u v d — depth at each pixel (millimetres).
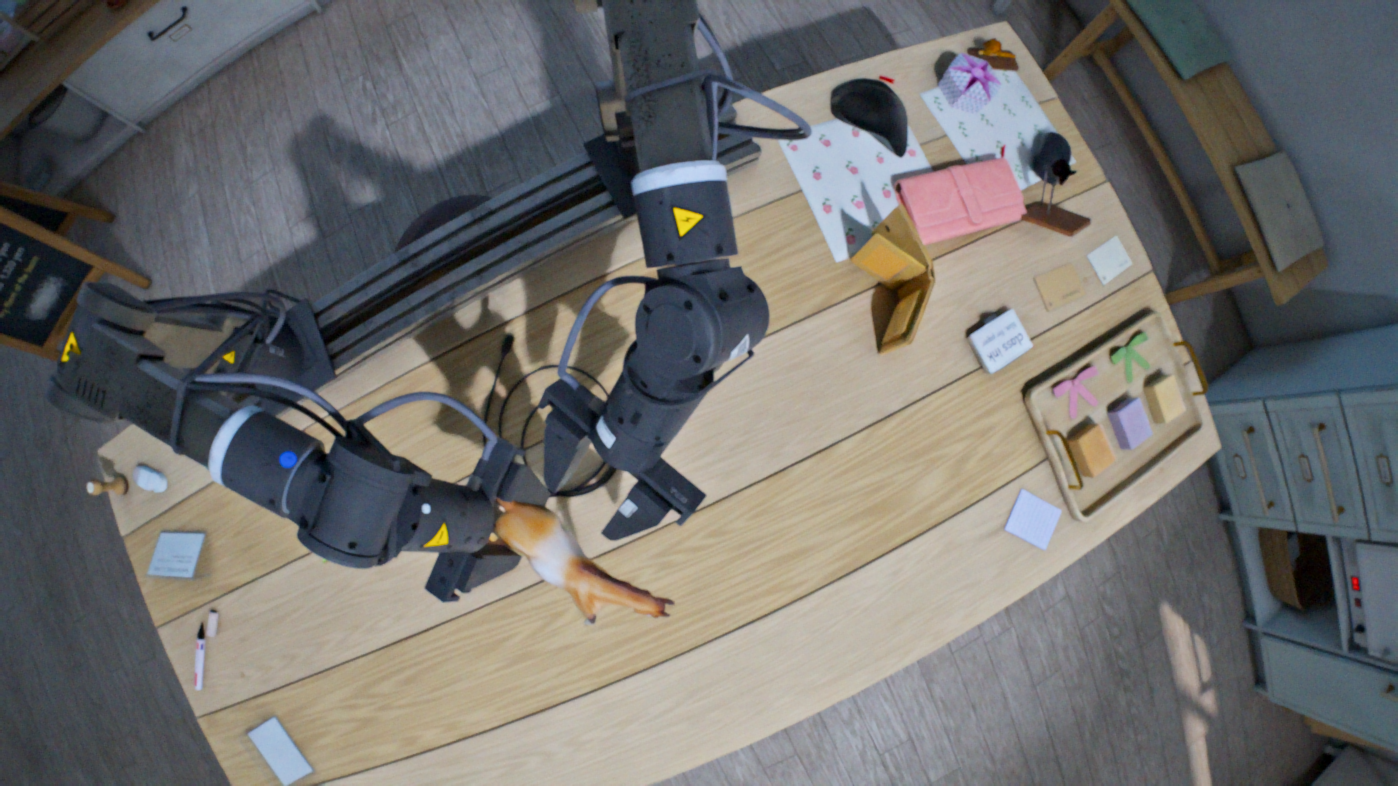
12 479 1455
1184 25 1082
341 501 310
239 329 462
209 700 705
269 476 299
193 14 1267
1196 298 1510
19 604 1420
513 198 718
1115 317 750
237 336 436
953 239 757
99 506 1452
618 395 385
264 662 711
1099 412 734
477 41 1557
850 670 715
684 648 718
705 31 417
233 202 1523
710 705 712
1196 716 1410
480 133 1533
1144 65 1434
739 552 727
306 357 692
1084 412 734
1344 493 942
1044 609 1442
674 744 708
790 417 738
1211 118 1108
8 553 1434
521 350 744
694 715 711
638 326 346
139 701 1405
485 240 739
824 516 730
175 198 1526
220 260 1509
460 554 449
